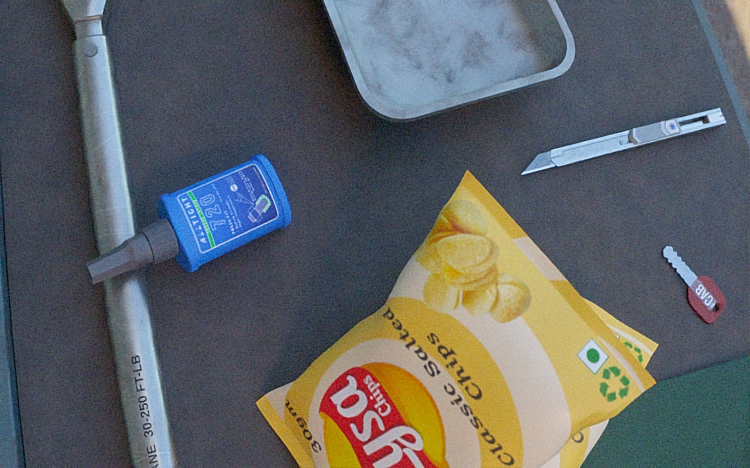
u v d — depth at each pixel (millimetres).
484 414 314
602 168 460
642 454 406
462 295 324
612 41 491
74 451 370
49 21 439
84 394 379
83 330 389
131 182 400
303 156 434
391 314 339
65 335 387
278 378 396
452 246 332
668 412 416
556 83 474
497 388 313
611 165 461
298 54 454
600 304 433
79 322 390
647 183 462
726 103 490
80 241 402
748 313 445
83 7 422
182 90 437
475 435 316
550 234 441
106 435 375
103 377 383
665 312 437
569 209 448
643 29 498
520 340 314
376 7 455
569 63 435
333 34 461
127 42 441
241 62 447
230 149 430
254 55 450
